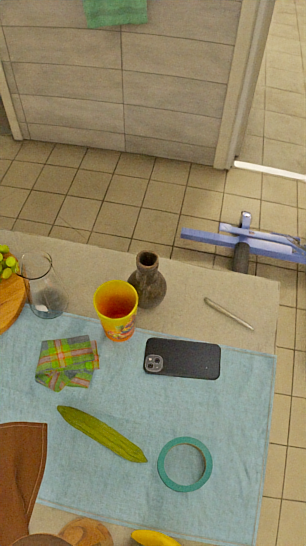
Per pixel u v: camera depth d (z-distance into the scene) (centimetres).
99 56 172.3
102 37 163.4
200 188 209.2
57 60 177.8
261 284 87.1
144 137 210.5
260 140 231.3
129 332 76.9
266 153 225.4
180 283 86.9
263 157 223.4
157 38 159.2
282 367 159.5
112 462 67.7
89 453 68.4
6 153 222.5
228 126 190.9
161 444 69.5
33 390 74.1
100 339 79.9
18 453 66.9
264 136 233.5
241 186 210.7
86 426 67.4
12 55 178.7
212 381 75.8
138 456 65.6
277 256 180.4
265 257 187.3
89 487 65.3
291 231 195.8
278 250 178.2
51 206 201.4
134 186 209.0
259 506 63.8
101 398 73.7
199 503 64.2
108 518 62.7
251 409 72.9
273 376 76.3
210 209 201.8
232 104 179.3
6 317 79.6
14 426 70.3
